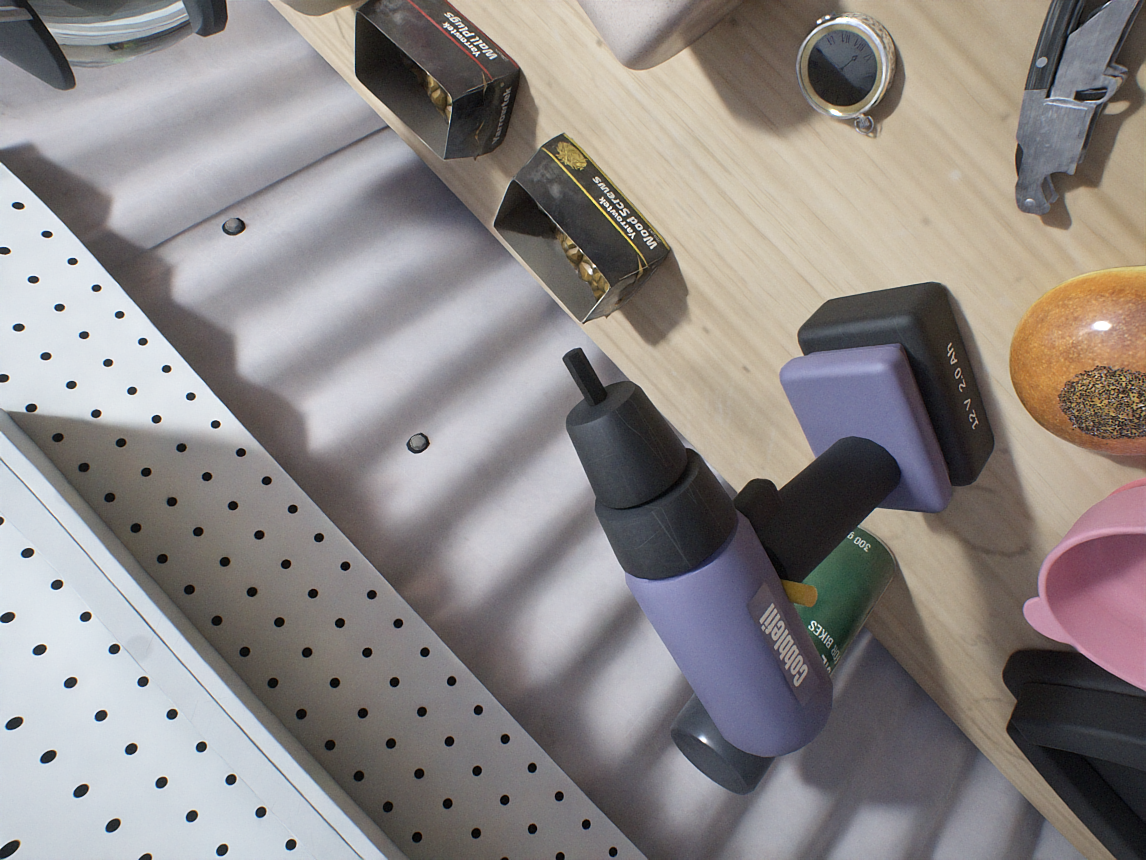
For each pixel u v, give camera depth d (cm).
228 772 38.5
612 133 43.2
